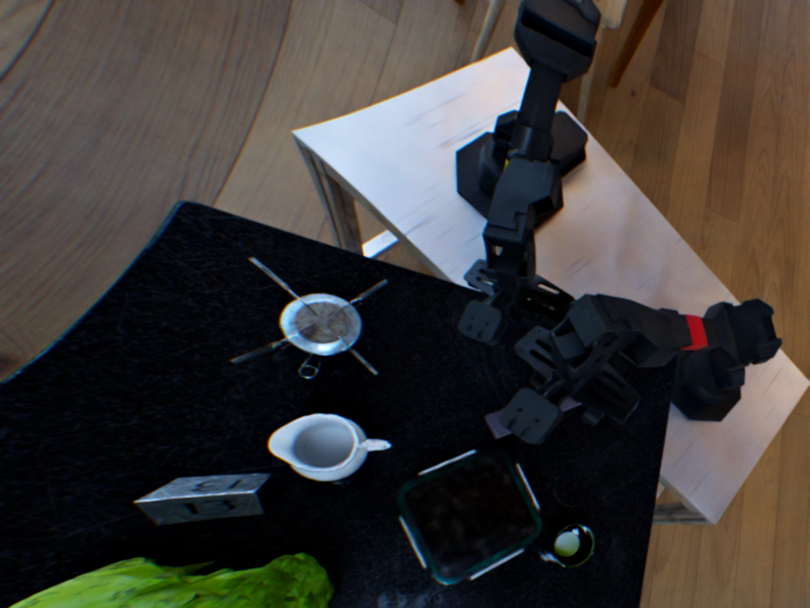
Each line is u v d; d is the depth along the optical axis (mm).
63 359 626
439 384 790
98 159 1242
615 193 1174
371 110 933
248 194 1316
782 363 1338
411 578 719
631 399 610
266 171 1344
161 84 1315
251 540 643
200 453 640
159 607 562
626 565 886
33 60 1260
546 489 842
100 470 616
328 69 1470
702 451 1154
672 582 1696
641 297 1153
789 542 1979
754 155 2312
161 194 1257
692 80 2206
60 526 604
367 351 747
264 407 673
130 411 630
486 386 826
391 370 759
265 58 1411
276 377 685
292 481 671
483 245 992
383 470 728
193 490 604
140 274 659
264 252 708
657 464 954
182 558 622
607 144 1912
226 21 1401
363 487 711
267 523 652
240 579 590
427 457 761
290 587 568
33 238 1182
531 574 804
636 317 549
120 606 561
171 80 1324
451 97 1016
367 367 743
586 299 505
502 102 1072
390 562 709
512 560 794
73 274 1182
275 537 653
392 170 930
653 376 987
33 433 611
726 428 1202
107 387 629
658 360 578
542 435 522
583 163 1146
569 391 561
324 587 613
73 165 1228
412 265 1475
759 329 776
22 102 1236
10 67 1247
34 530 600
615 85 1968
